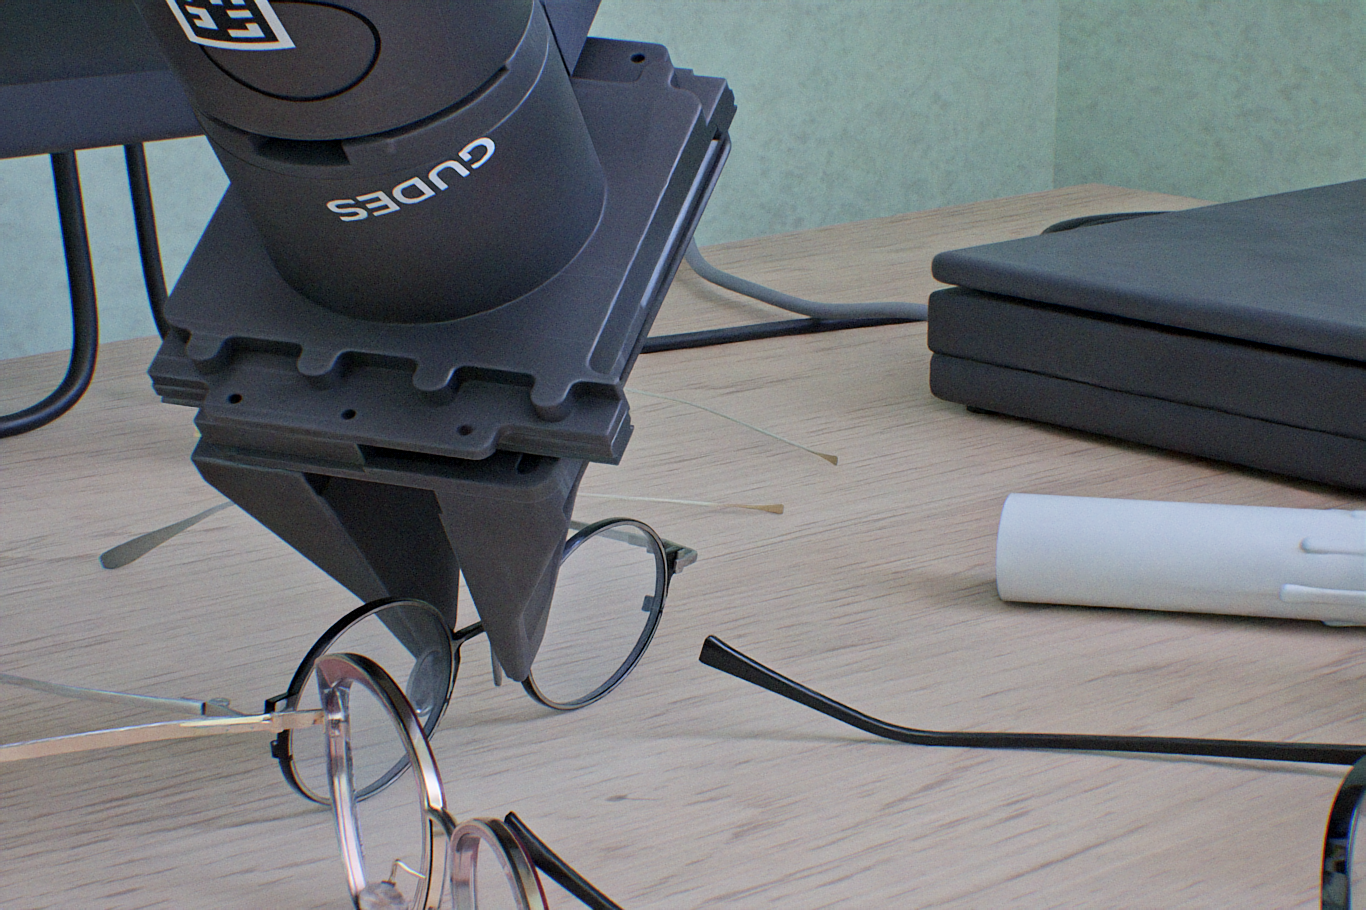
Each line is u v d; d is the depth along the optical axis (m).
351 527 0.610
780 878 0.593
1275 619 0.744
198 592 0.760
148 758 0.652
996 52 1.296
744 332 1.013
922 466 0.872
